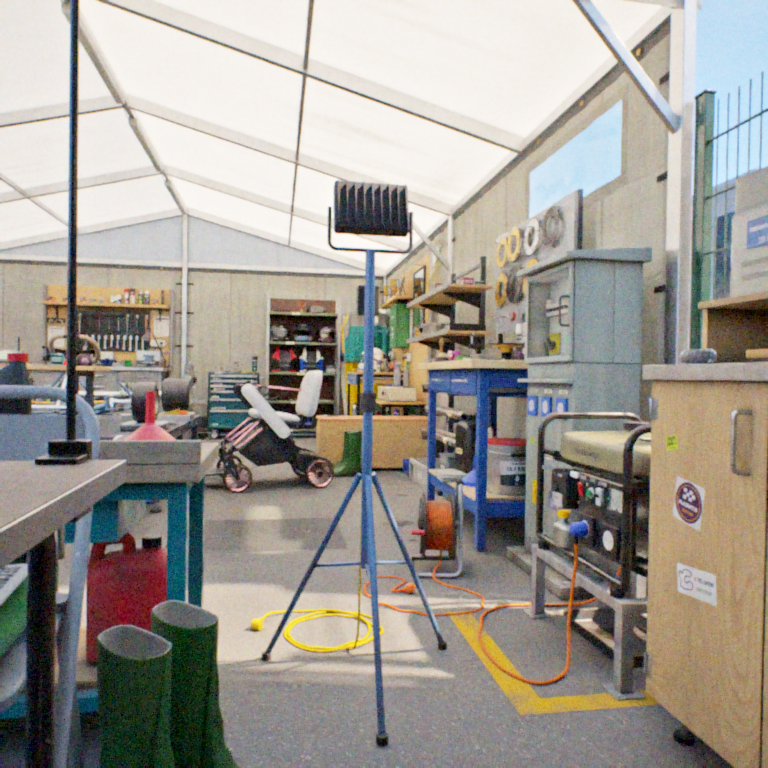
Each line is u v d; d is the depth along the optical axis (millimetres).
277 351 8058
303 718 1478
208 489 4383
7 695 690
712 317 1448
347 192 1621
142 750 999
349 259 8530
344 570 2607
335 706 1534
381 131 4231
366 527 1660
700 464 1270
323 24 3177
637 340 2393
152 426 1435
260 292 8361
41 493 478
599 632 1998
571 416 2156
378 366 6564
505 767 1304
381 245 7352
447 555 2788
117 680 1002
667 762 1330
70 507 491
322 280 8493
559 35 2787
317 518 3546
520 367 2887
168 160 6350
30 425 1043
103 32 3969
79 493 513
